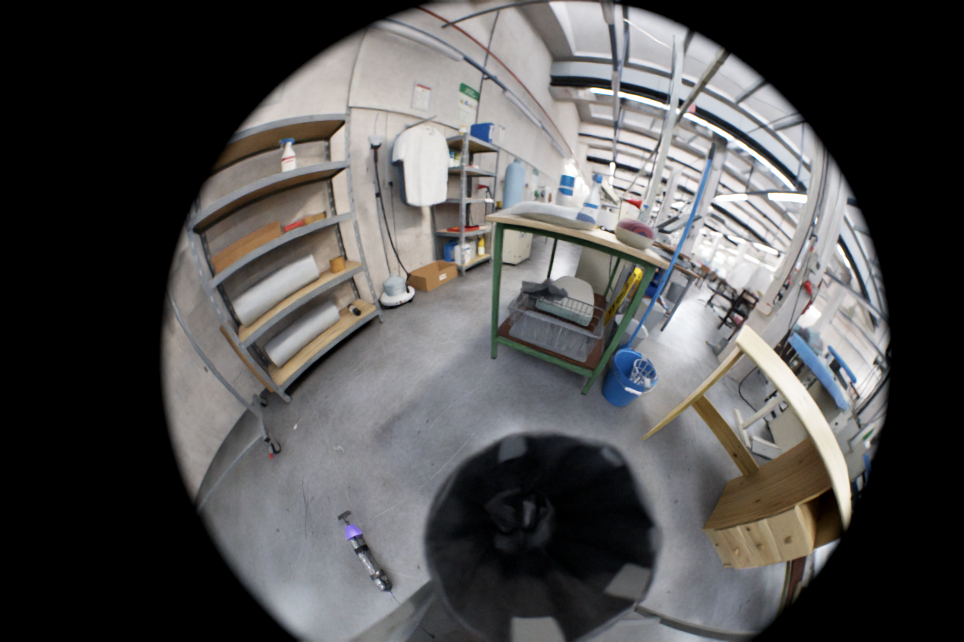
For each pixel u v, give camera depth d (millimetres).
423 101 663
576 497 416
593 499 343
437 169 1166
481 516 386
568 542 401
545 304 1229
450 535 232
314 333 846
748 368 1253
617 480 297
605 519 315
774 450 695
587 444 313
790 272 596
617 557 227
